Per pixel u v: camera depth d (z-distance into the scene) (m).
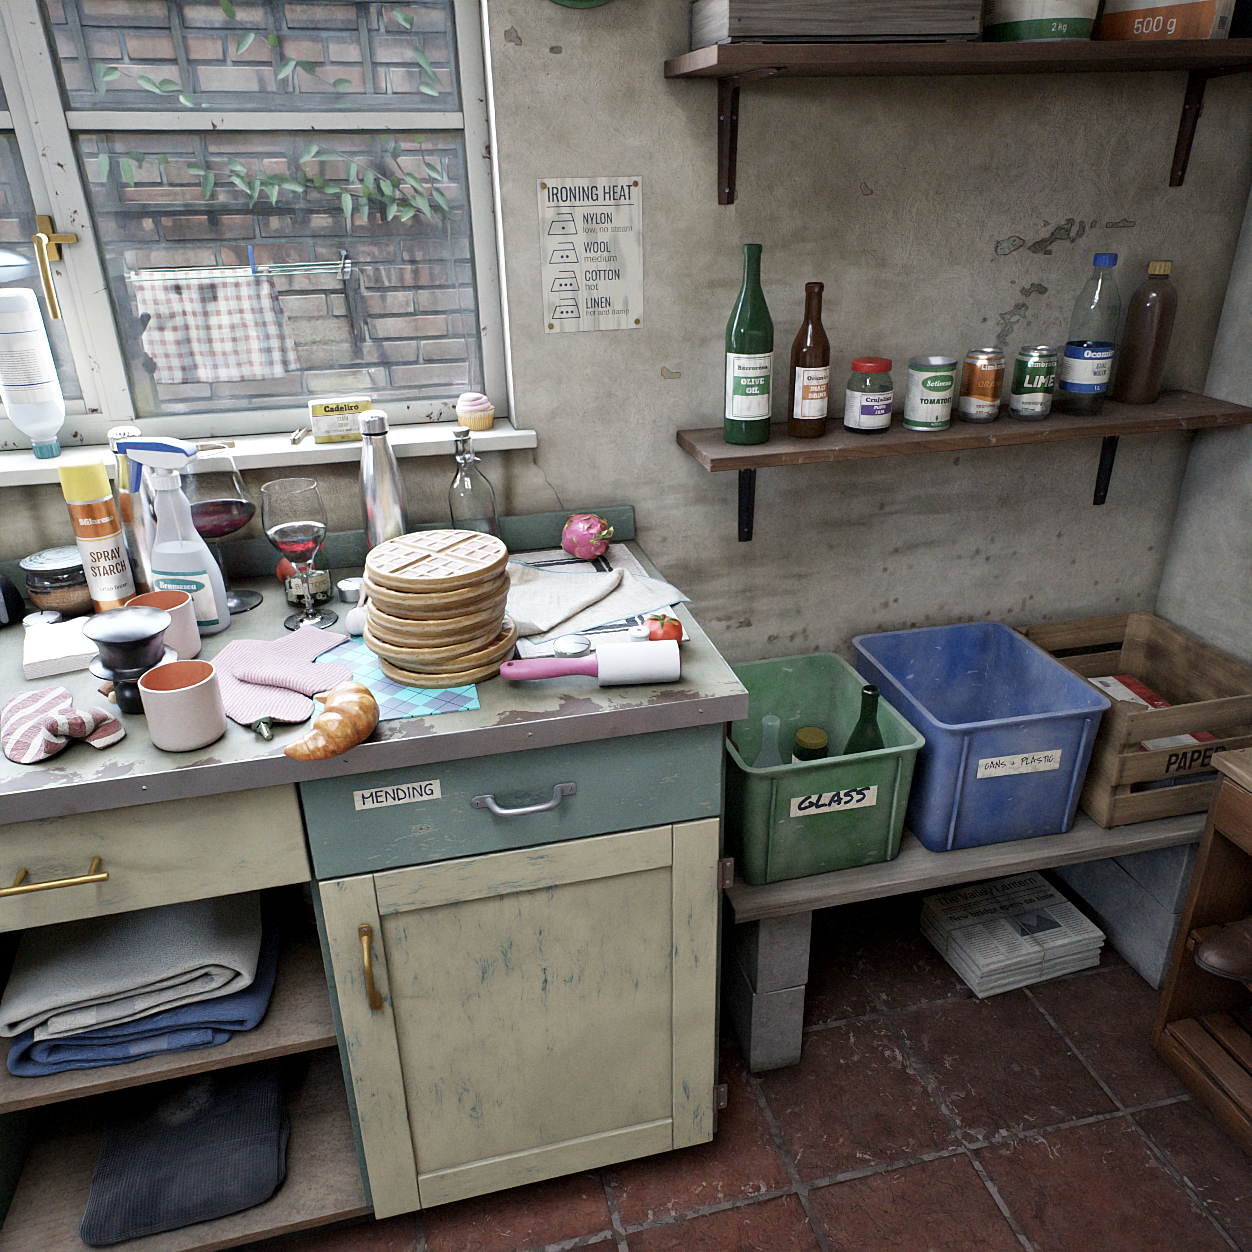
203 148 2.774
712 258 1.615
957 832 1.737
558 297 1.582
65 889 1.161
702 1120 1.569
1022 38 1.426
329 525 1.643
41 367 1.473
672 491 1.758
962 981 2.023
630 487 1.737
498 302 1.657
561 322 1.598
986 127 1.635
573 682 1.276
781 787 1.596
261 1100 1.620
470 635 1.252
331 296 2.985
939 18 1.333
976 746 1.660
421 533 1.346
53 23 2.594
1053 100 1.643
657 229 1.578
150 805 1.144
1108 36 1.527
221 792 1.131
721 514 1.798
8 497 1.516
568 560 1.658
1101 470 1.946
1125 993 1.991
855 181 1.620
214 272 2.642
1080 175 1.704
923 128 1.612
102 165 2.697
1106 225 1.750
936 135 1.621
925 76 1.581
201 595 1.400
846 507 1.851
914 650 1.970
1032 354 1.679
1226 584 1.928
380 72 2.794
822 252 1.653
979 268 1.727
